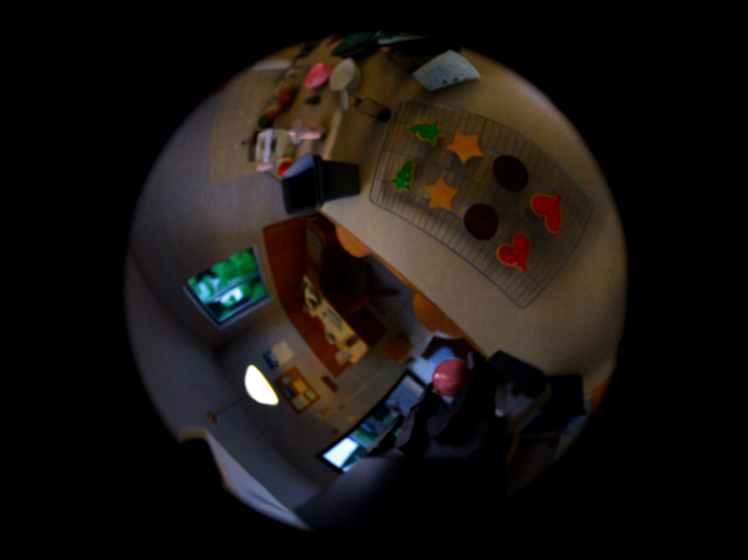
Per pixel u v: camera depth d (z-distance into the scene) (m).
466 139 0.135
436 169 0.215
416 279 0.362
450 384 0.109
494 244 0.197
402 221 0.317
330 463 1.019
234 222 0.905
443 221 0.242
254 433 0.842
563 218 0.093
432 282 0.335
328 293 2.272
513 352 0.242
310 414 1.443
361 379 1.991
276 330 2.031
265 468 0.405
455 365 0.120
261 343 1.811
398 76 0.103
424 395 0.120
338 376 1.926
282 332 2.050
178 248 0.484
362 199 0.358
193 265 0.707
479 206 0.183
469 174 0.182
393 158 0.252
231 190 0.694
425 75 0.064
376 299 1.922
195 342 0.891
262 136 0.359
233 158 0.510
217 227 0.779
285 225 1.391
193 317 0.877
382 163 0.256
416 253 0.331
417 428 0.070
